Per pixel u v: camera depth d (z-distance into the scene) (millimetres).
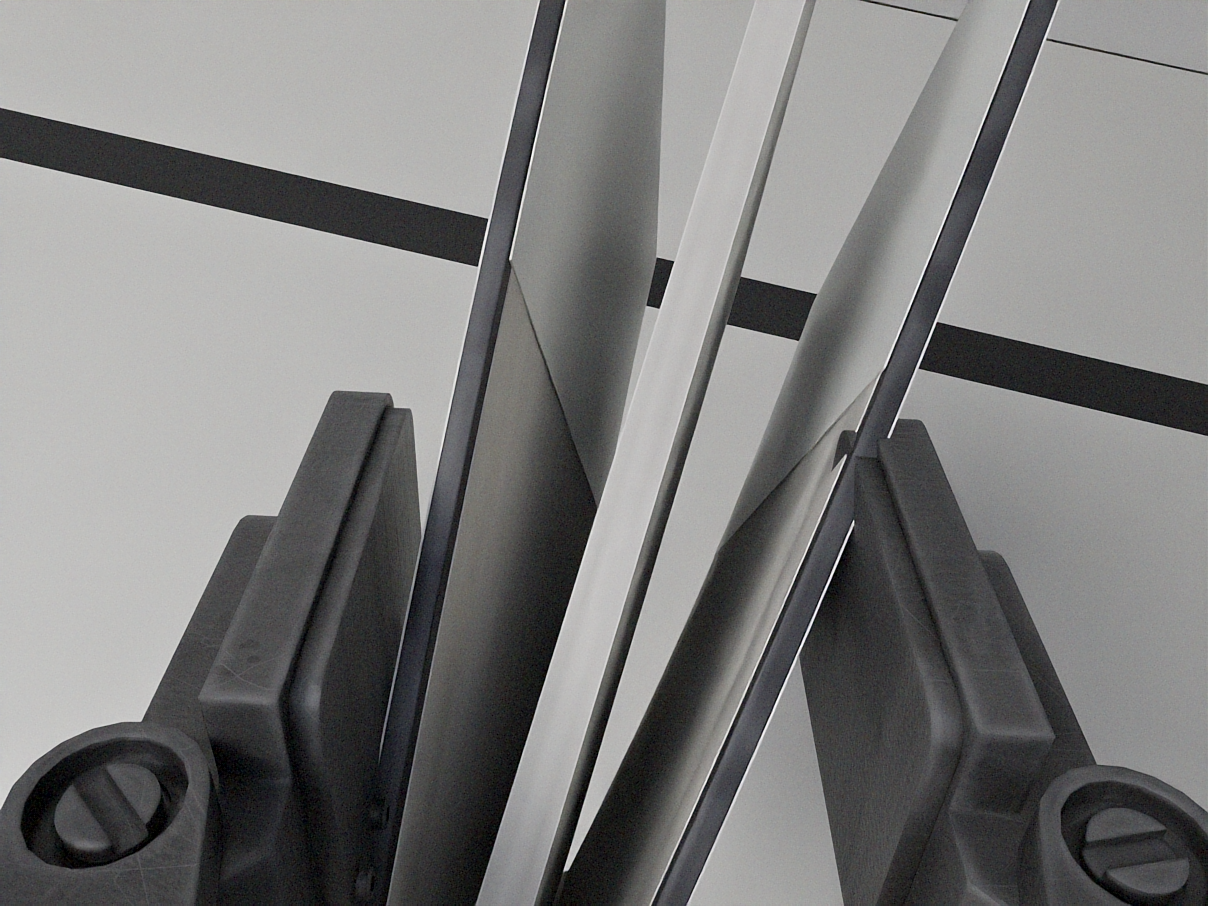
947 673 73
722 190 102
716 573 260
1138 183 694
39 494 537
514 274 103
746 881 483
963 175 99
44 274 595
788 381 298
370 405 95
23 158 629
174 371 574
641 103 195
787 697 522
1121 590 563
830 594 101
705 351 124
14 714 489
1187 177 700
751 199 131
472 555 106
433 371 587
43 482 540
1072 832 66
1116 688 538
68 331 580
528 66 102
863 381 107
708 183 102
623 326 259
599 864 188
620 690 517
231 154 643
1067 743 77
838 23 737
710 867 484
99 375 570
